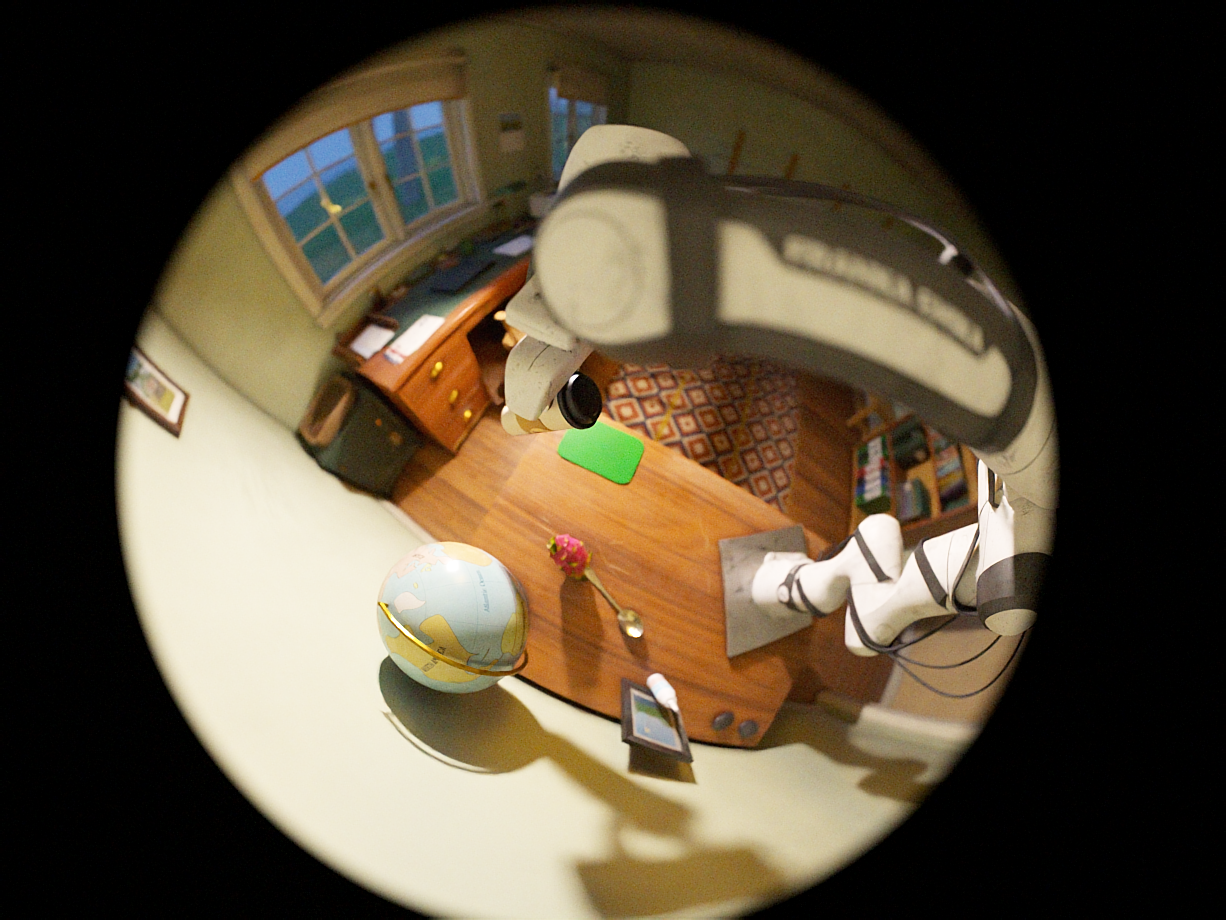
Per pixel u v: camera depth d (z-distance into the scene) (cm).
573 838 10.5
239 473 27.3
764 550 60.6
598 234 6.7
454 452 148.9
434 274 111.0
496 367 178.2
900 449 105.1
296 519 41.4
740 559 59.9
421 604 25.6
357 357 82.0
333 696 14.7
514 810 13.3
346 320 92.9
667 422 165.7
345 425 93.9
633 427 163.5
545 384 22.8
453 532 138.6
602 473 68.0
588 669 51.8
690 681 50.4
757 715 44.9
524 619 34.8
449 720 25.7
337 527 59.0
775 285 5.5
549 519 63.9
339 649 23.1
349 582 41.7
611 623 55.9
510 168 107.0
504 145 85.1
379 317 91.8
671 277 6.6
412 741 17.2
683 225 5.3
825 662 109.2
